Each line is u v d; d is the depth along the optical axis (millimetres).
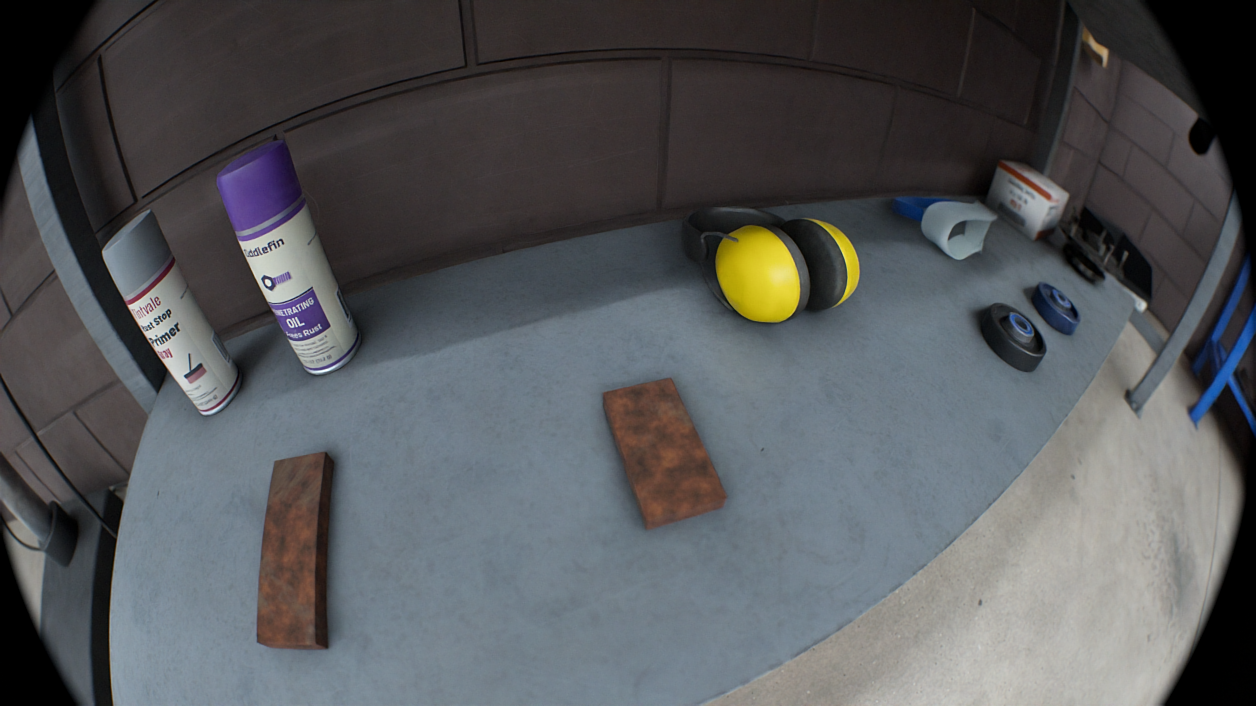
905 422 306
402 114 346
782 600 221
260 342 374
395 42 293
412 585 224
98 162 176
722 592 227
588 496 272
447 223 446
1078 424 529
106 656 190
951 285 446
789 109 486
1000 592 363
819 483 274
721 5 365
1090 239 483
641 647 206
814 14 396
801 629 207
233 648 169
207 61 205
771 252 327
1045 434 285
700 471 267
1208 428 426
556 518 261
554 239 512
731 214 474
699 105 450
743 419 313
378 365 350
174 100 206
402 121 351
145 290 204
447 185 417
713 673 194
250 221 229
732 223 480
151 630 150
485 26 317
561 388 333
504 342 368
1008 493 460
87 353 277
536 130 412
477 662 196
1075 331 397
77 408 298
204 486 250
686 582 232
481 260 458
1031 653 291
